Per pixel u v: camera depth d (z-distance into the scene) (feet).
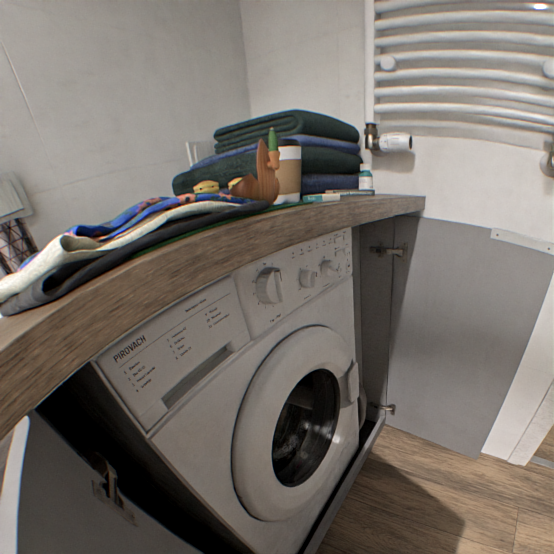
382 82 1.152
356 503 3.350
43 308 0.332
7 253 0.556
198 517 2.115
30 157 0.498
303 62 1.083
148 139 0.998
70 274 0.353
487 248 1.875
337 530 3.125
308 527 2.955
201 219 0.560
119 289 0.391
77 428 1.466
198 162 1.323
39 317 0.284
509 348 2.415
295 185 1.074
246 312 1.221
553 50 0.629
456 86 0.957
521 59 0.682
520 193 1.533
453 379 3.008
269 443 1.640
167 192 1.385
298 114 0.998
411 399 3.542
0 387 0.235
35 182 0.593
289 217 0.738
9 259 0.578
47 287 0.337
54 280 0.322
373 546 3.005
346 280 2.004
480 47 0.769
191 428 1.146
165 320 0.833
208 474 1.334
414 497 3.401
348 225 1.062
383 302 2.722
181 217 0.576
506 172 1.451
